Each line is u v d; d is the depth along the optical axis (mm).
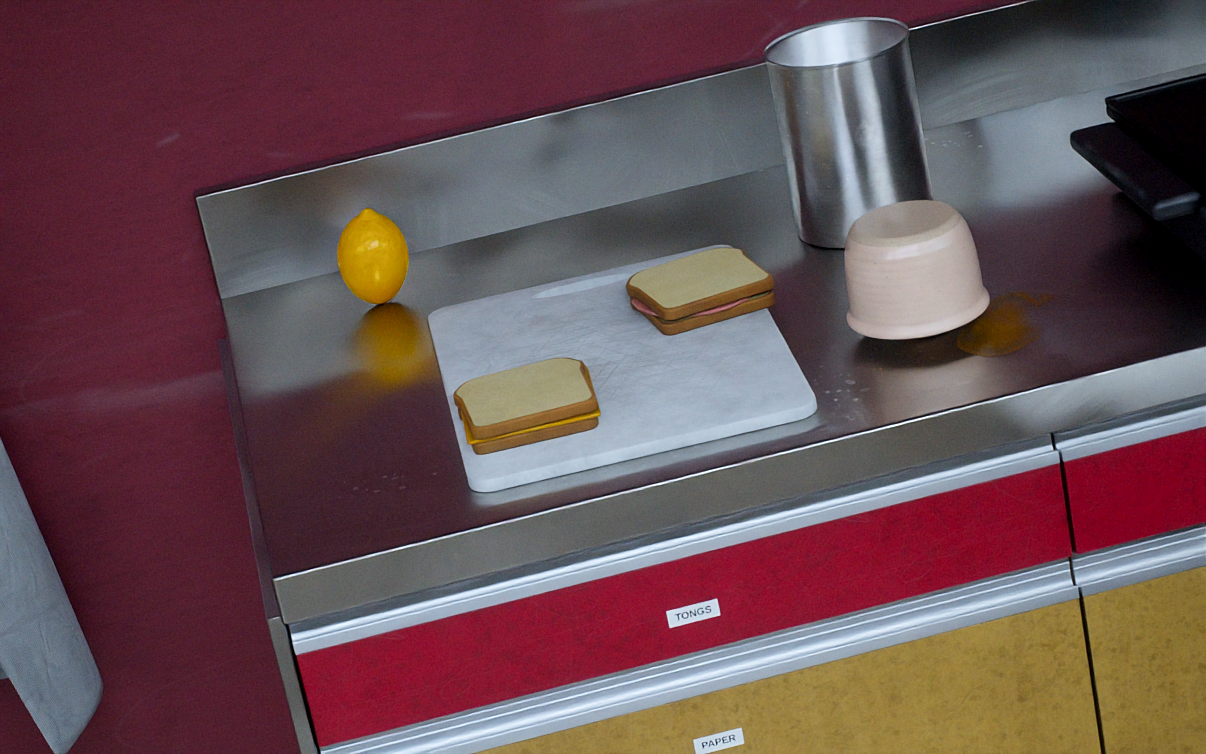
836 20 2730
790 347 2511
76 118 2805
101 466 2923
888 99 2641
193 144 2832
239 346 2743
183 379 2908
